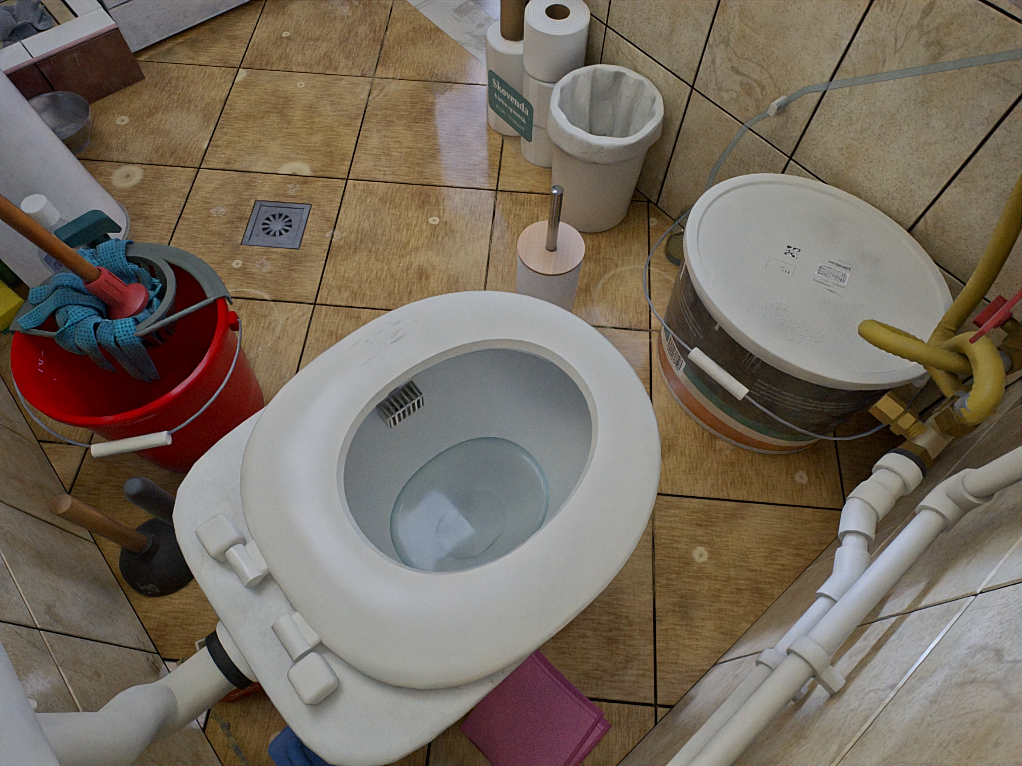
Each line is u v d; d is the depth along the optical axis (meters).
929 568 0.543
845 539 0.581
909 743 0.335
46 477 1.003
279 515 0.611
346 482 0.755
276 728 0.896
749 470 1.074
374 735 0.554
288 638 0.560
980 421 0.580
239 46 1.522
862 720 0.401
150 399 1.110
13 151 1.026
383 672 0.555
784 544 1.020
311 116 1.423
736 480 1.066
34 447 1.044
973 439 0.832
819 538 1.025
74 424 0.807
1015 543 0.445
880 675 0.437
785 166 1.028
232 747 0.882
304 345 1.169
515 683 0.914
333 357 0.688
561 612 0.579
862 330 0.715
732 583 0.992
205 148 1.377
